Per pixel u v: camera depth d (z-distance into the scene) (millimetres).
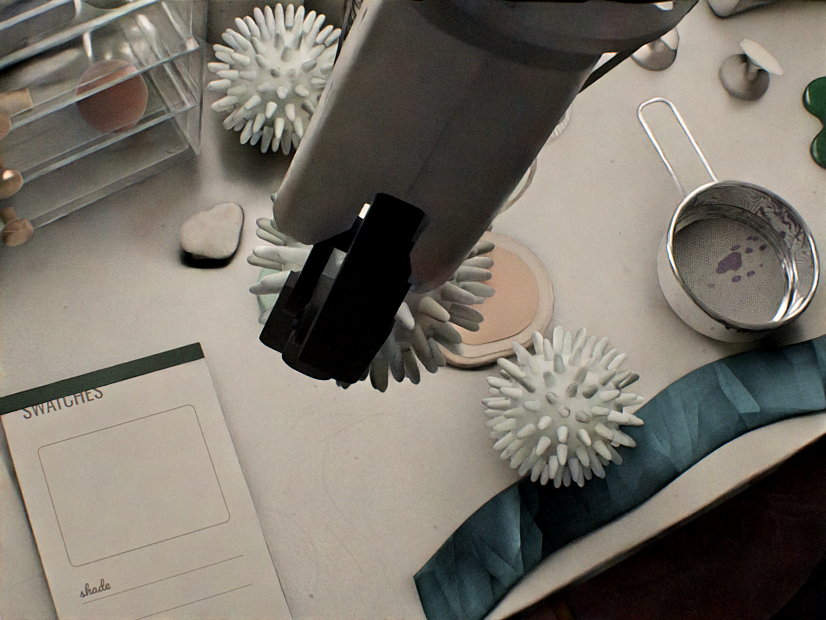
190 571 637
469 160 294
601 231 747
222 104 689
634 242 748
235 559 642
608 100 781
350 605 650
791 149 788
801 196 776
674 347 727
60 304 685
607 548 679
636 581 973
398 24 273
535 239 739
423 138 291
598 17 275
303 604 646
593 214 750
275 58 680
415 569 661
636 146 772
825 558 1493
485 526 672
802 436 718
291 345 386
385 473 677
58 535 634
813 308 749
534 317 712
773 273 754
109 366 677
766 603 991
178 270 702
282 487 667
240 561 642
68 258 695
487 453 689
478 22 272
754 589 988
